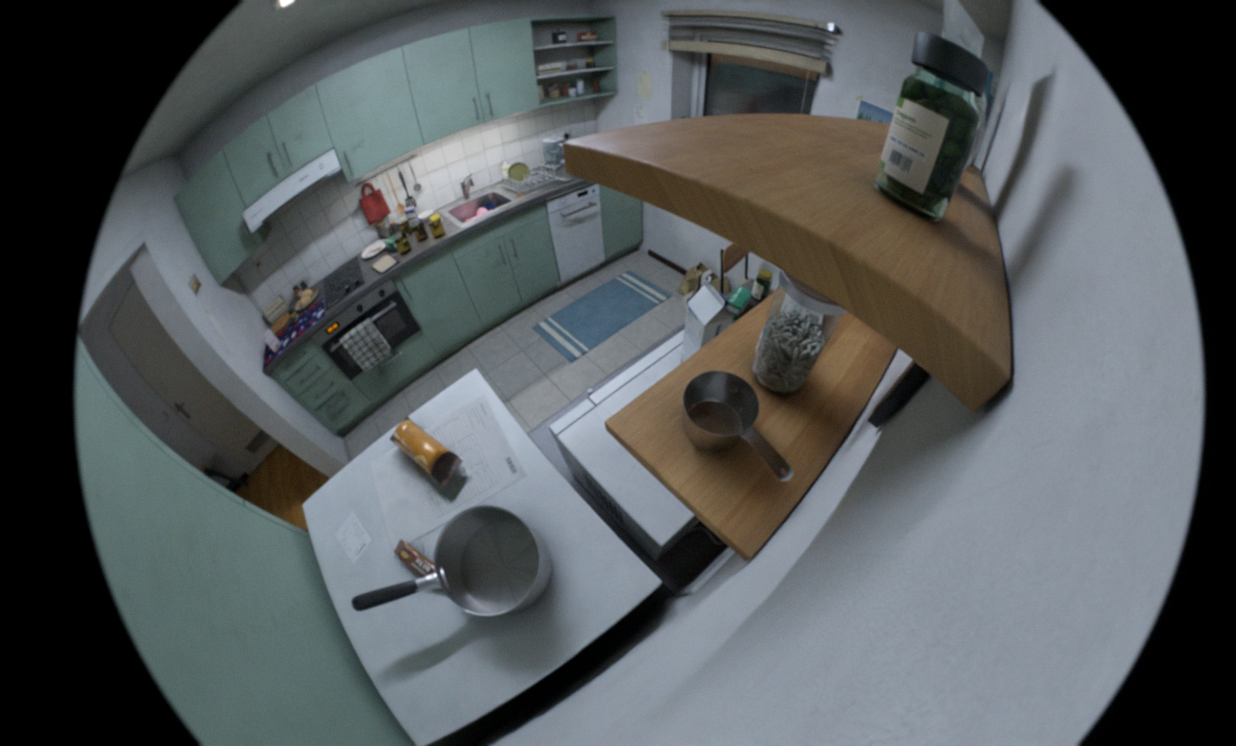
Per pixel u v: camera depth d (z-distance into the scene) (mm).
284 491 1687
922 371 188
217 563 192
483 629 430
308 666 247
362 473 569
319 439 1598
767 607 157
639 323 2541
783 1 808
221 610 147
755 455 400
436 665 383
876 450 211
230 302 969
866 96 978
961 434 92
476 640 418
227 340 883
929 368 92
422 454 536
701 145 154
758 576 243
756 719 65
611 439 711
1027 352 65
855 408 435
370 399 1983
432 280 1858
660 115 1926
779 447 405
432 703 340
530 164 2157
